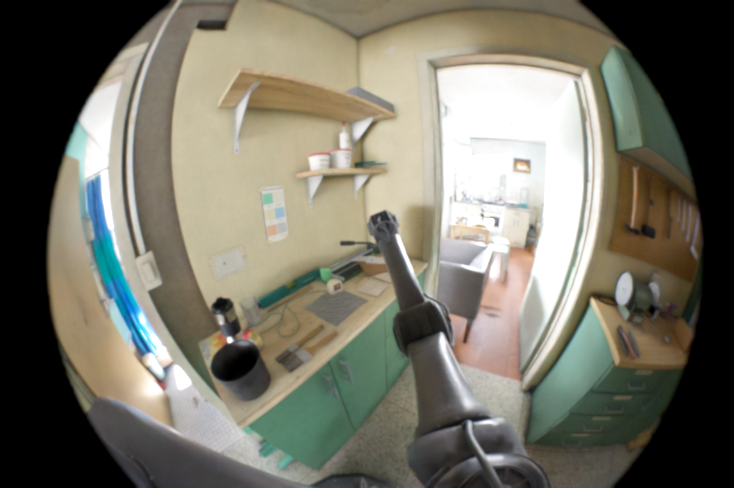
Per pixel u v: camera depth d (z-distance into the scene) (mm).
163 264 445
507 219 3576
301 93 529
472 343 1546
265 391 404
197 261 523
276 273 832
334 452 717
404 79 803
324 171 720
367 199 1255
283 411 433
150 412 400
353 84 914
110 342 327
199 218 504
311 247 980
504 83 1145
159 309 432
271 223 764
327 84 776
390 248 468
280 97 520
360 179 1116
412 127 911
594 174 489
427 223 1065
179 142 357
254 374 373
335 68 770
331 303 809
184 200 441
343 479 494
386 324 875
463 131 3146
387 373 1032
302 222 903
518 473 50
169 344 415
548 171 1176
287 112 670
